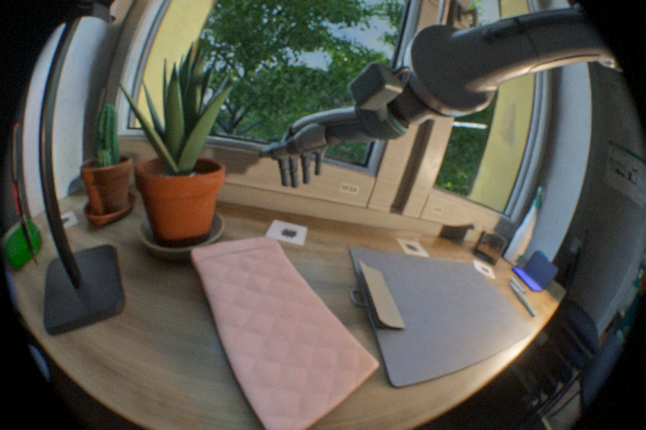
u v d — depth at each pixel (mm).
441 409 90
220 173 193
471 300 242
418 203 420
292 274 188
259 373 97
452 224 472
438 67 102
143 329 95
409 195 409
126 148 247
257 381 91
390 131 161
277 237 295
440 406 93
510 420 306
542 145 439
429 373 125
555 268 279
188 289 155
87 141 191
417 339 165
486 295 260
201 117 146
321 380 106
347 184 370
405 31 277
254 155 317
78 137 158
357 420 86
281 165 257
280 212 381
